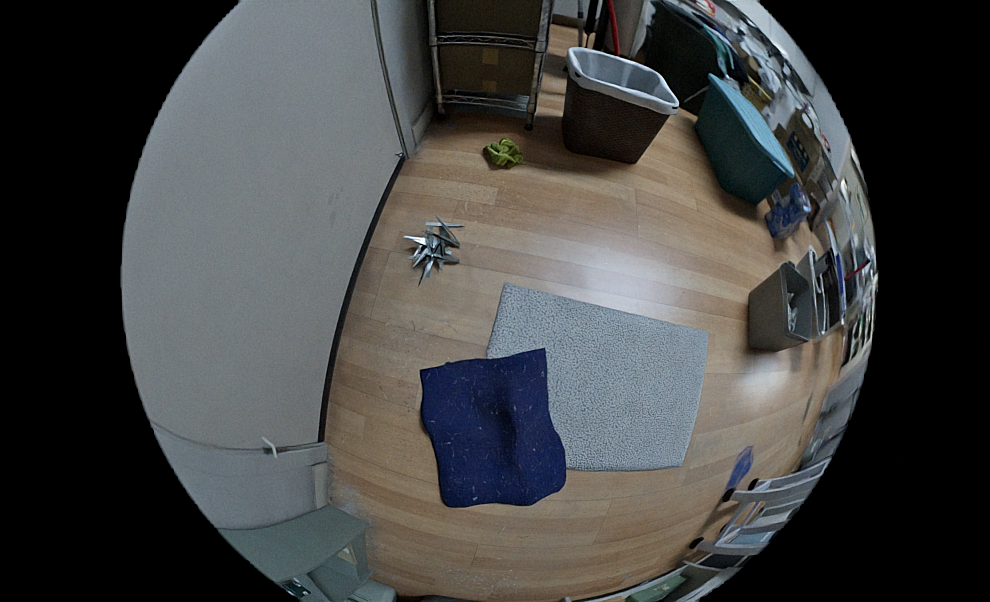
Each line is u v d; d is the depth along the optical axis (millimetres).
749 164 754
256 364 371
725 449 617
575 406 696
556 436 662
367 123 623
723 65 795
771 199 975
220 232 254
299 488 424
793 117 470
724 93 719
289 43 212
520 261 829
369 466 615
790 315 567
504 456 636
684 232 891
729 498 466
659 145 1039
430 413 665
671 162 1008
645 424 674
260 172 320
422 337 749
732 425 649
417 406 687
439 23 620
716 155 972
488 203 889
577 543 535
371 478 601
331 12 249
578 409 693
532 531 561
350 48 399
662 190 948
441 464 623
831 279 516
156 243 76
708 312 794
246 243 329
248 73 163
